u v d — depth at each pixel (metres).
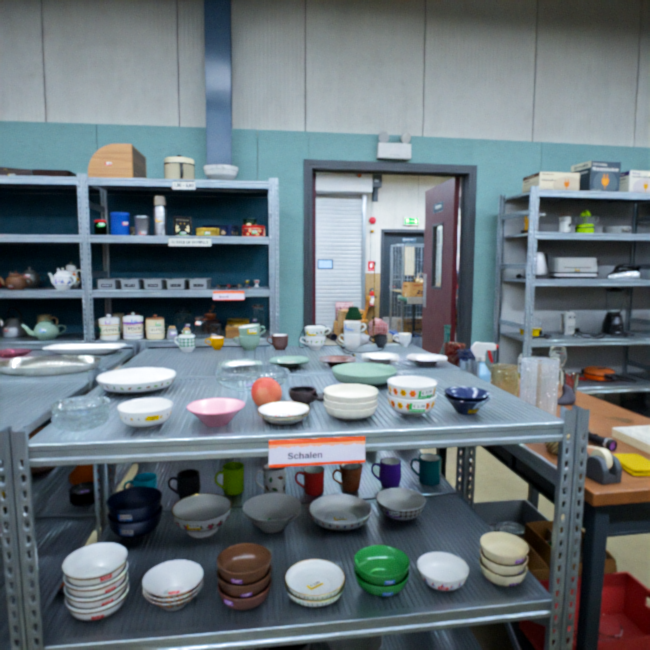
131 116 3.940
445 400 1.374
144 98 3.939
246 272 3.944
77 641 1.084
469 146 4.277
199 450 1.069
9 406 1.291
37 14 3.764
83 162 3.864
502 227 4.215
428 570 1.329
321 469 1.840
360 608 1.204
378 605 1.215
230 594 1.163
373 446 1.119
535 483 1.641
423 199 10.525
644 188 3.911
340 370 1.614
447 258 4.676
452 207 4.534
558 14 4.329
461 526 1.587
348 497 1.706
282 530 1.560
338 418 1.200
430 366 1.833
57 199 3.691
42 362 1.821
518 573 1.261
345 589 1.272
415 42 4.185
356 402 1.157
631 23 4.431
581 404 1.992
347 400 1.154
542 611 1.234
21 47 3.774
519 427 1.164
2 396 1.383
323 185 9.749
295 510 1.570
